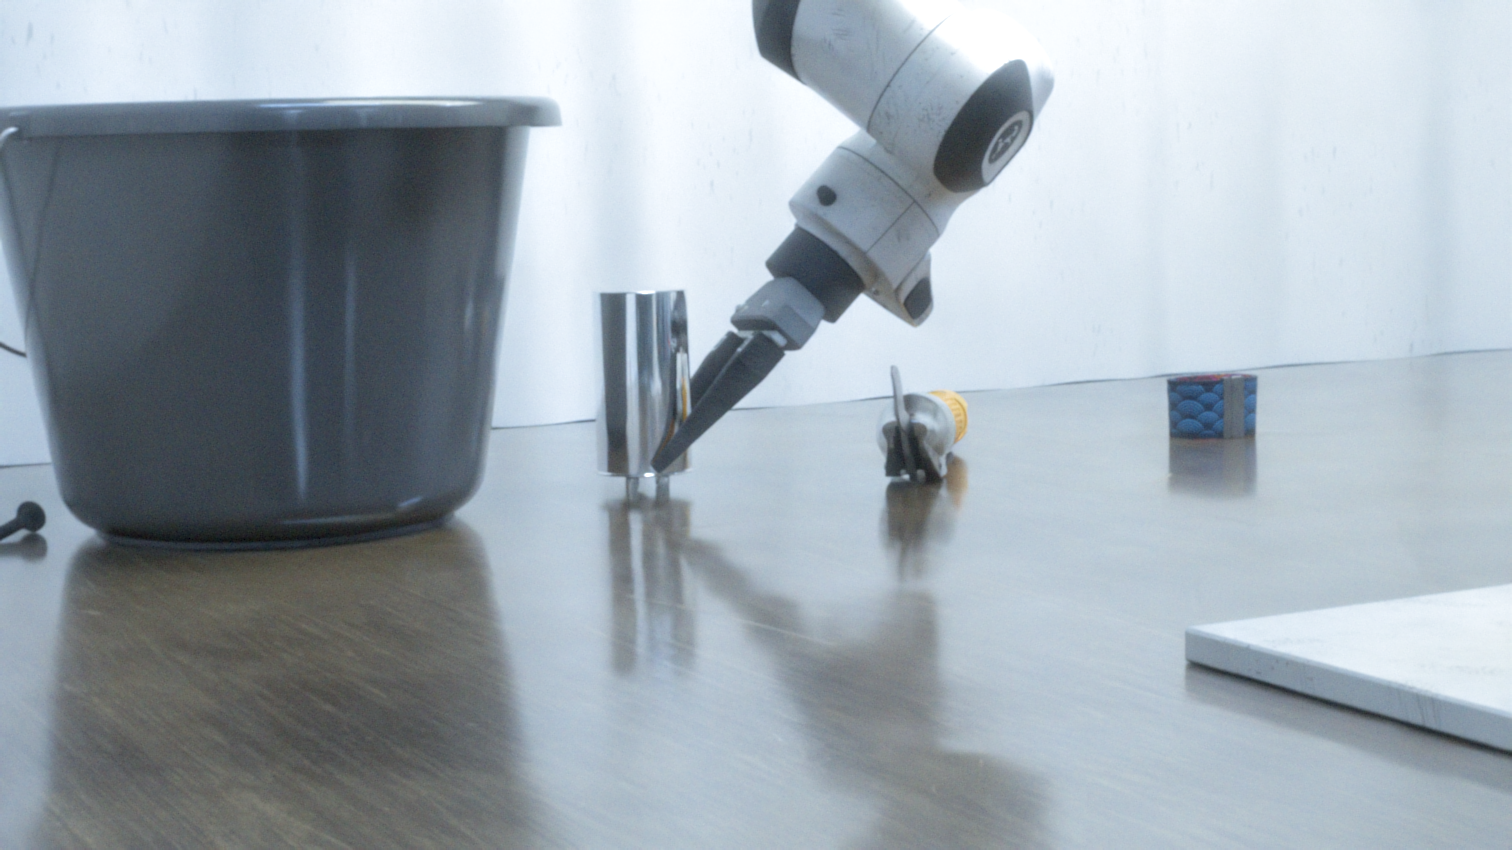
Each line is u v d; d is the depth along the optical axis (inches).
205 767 36.03
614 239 79.17
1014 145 62.07
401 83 75.83
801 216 64.35
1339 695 38.01
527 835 32.09
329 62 74.23
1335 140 91.60
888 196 62.98
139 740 37.78
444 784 34.74
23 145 54.01
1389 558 50.77
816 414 79.35
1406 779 33.75
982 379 85.45
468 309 56.46
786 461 68.14
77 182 53.36
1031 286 85.86
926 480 63.76
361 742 37.31
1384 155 92.10
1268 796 33.07
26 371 71.39
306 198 53.12
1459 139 94.59
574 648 43.81
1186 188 89.04
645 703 39.41
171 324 53.58
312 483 54.75
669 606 47.51
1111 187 87.29
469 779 34.98
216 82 73.43
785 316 61.84
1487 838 30.90
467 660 43.02
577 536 56.16
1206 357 89.83
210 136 52.42
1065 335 87.22
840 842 31.42
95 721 39.11
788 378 81.89
